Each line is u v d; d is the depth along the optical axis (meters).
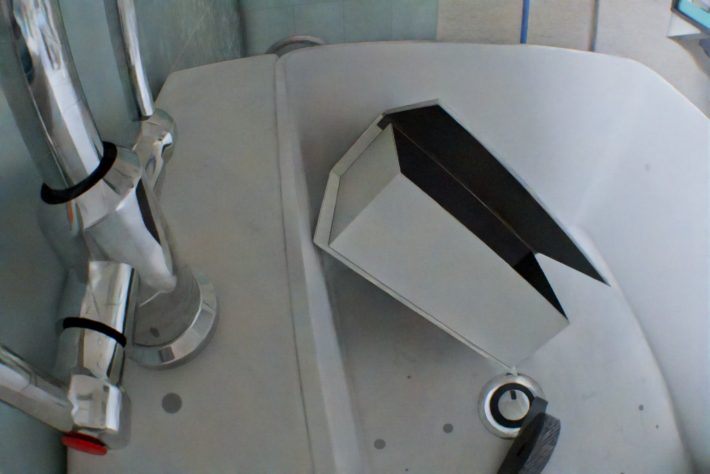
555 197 0.552
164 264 0.122
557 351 0.460
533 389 0.426
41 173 0.084
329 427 0.129
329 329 0.316
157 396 0.132
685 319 0.371
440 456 0.379
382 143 0.386
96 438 0.070
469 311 0.355
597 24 1.043
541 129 0.460
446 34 1.192
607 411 0.390
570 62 0.395
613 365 0.434
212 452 0.118
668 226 0.406
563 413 0.399
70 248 0.092
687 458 0.306
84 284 0.092
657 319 0.428
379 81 0.387
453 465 0.371
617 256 0.520
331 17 1.089
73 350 0.080
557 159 0.500
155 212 0.116
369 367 0.460
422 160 0.433
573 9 1.137
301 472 0.115
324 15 1.080
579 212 0.587
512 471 0.306
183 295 0.136
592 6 1.125
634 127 0.448
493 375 0.445
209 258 0.180
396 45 0.361
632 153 0.463
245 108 0.274
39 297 0.133
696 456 0.293
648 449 0.337
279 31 1.092
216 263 0.178
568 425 0.387
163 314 0.128
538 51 0.382
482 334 0.370
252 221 0.196
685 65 1.341
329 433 0.126
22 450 0.087
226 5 0.757
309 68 0.363
